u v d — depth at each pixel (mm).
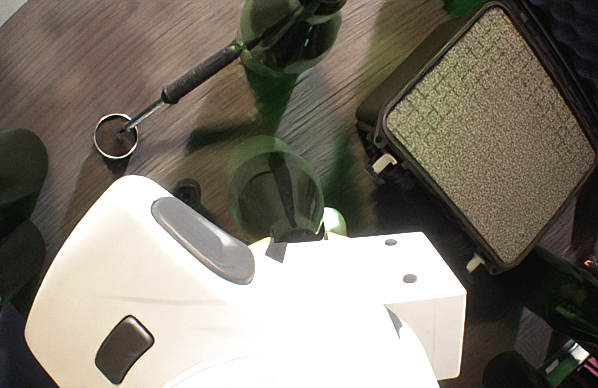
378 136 443
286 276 122
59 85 501
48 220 534
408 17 546
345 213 592
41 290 113
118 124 504
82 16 486
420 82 438
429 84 439
